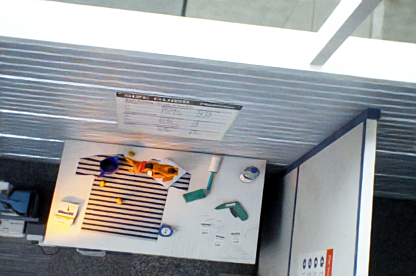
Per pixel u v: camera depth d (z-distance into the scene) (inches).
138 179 148.21
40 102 121.02
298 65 91.47
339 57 92.43
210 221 147.11
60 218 143.43
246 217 147.27
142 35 90.54
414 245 186.18
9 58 98.15
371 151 104.68
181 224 146.29
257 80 98.04
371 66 92.50
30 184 180.81
